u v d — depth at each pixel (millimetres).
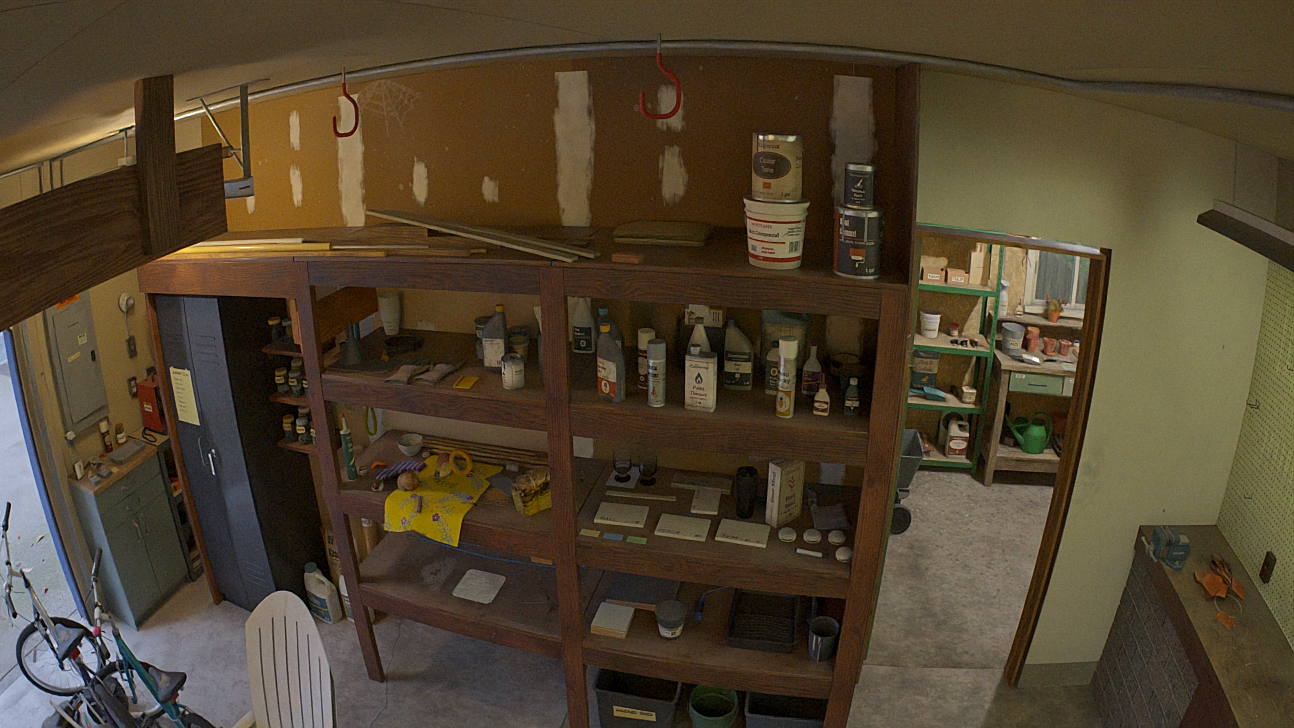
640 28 1520
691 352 2413
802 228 2228
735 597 2994
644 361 2593
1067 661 2945
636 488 3005
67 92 781
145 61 793
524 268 2393
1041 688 3013
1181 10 448
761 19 1269
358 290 3151
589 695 3300
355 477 3019
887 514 2981
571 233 2808
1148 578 2493
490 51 1980
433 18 1082
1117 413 2559
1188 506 2547
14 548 3631
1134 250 2352
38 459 2811
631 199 2869
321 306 2875
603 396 2543
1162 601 2279
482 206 3041
